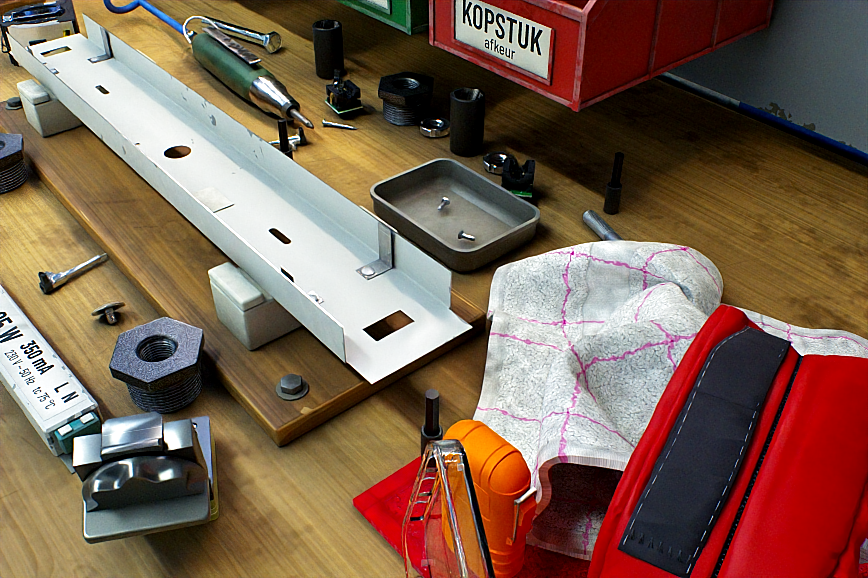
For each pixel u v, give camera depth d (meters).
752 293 0.545
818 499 0.193
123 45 0.702
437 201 0.629
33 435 0.443
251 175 0.571
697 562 0.189
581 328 0.504
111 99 0.666
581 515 0.389
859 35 0.603
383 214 0.599
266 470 0.426
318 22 0.790
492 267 0.565
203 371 0.484
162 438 0.344
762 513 0.191
